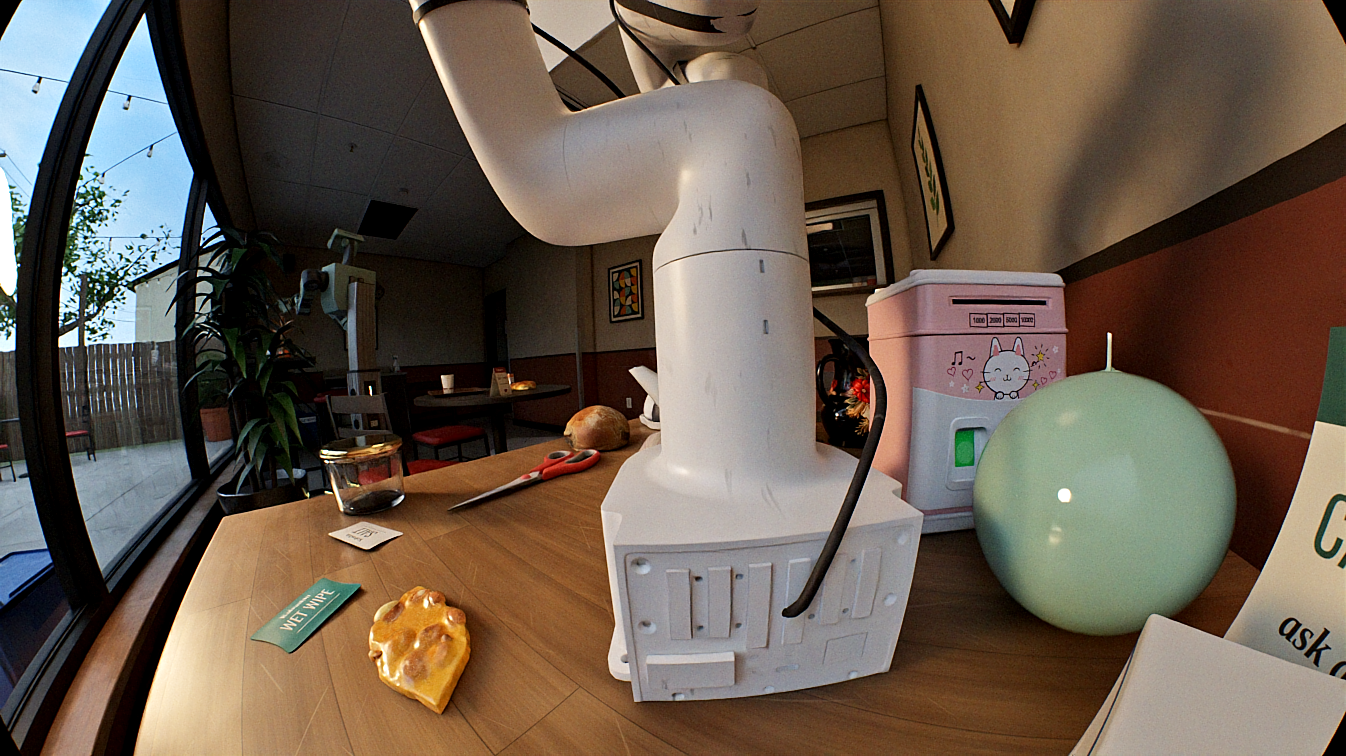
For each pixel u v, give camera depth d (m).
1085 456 0.072
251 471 0.860
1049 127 0.300
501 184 0.152
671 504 0.122
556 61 1.546
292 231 2.669
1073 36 0.170
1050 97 0.269
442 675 0.095
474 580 0.171
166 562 0.407
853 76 1.665
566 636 0.133
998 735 0.055
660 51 0.228
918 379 0.193
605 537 0.120
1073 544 0.068
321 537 0.188
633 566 0.096
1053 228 0.366
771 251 0.127
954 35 0.498
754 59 1.620
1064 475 0.077
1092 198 0.252
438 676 0.094
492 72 0.117
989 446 0.123
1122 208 0.201
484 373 5.670
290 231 2.653
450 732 0.075
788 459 0.133
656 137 0.131
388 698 0.082
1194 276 0.120
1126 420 0.064
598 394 4.031
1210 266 0.100
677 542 0.095
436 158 2.281
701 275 0.131
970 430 0.181
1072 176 0.283
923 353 0.187
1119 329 0.241
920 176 1.332
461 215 3.472
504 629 0.134
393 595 0.144
